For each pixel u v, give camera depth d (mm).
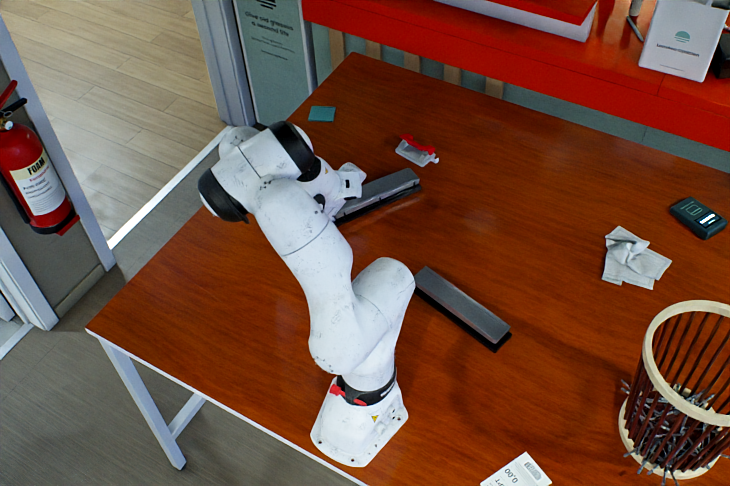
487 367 1640
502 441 1525
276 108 3231
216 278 1826
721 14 2012
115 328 1738
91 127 3507
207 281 1821
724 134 2183
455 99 2253
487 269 1820
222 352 1686
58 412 2529
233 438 2449
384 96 2273
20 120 2297
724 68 2158
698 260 1819
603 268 1812
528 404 1578
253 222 1945
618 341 1674
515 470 1484
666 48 2162
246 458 2402
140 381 1964
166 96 3645
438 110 2222
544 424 1547
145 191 3217
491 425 1549
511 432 1538
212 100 3614
